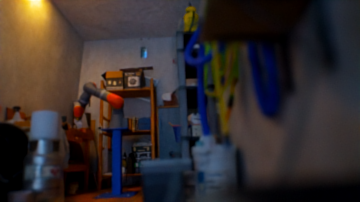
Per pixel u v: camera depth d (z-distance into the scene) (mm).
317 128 726
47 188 1805
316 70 716
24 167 1816
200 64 1455
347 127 588
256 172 1347
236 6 725
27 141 1969
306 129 790
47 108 3313
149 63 4549
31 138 1892
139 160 3749
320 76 699
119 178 2793
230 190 345
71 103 4080
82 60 4539
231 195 302
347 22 575
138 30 4369
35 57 3062
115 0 3540
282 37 903
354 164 568
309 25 739
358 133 551
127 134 4030
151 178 1466
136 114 4328
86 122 4080
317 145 729
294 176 888
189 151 2412
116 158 2841
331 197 238
